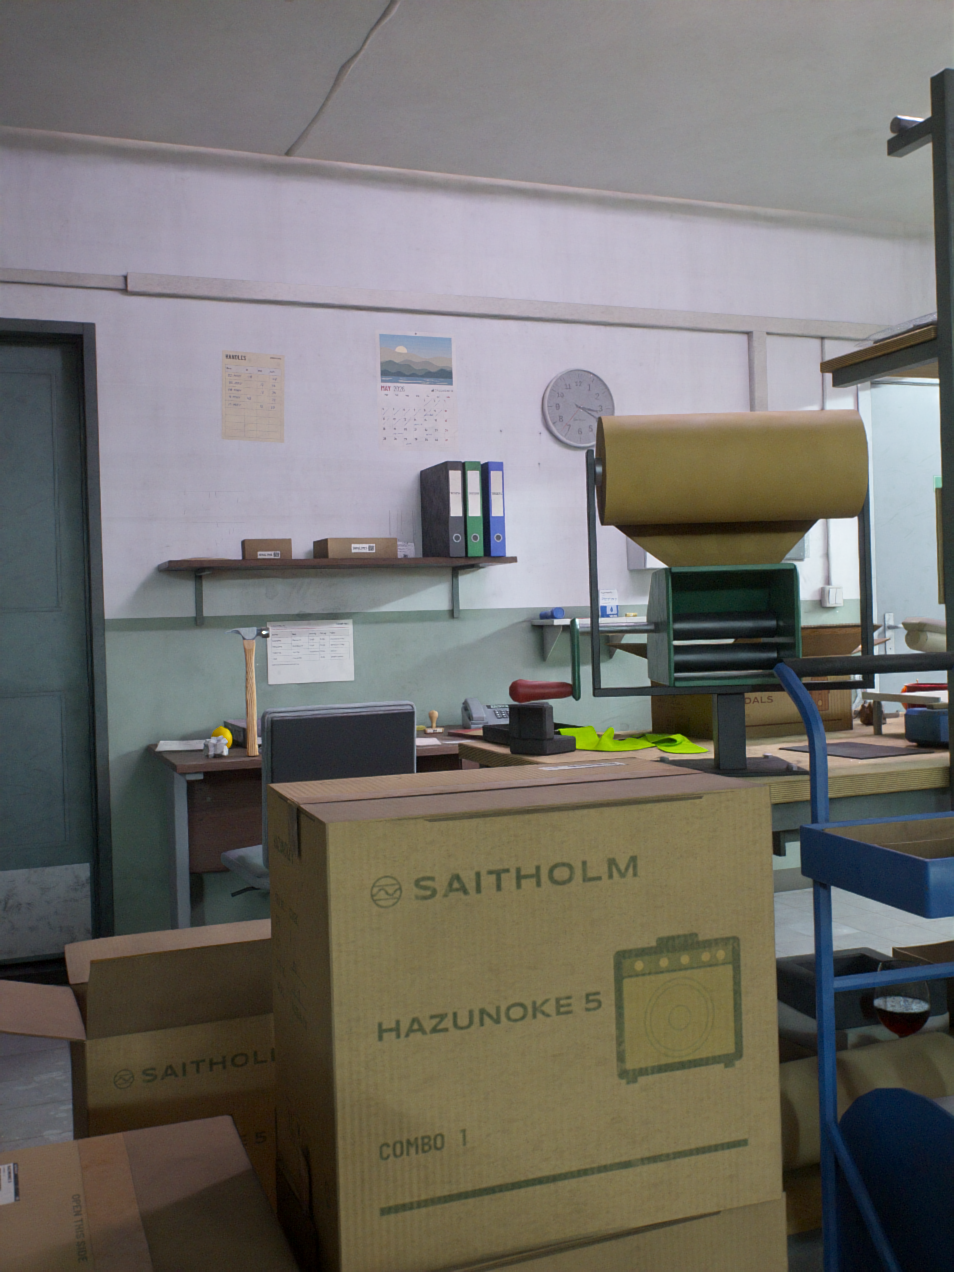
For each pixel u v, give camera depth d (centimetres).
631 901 117.2
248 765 352.2
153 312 410.4
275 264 425.2
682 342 482.6
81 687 411.0
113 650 405.0
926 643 205.5
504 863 113.1
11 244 394.7
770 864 122.0
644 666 475.5
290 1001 126.2
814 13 335.7
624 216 473.8
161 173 411.7
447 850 111.3
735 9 332.2
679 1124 118.7
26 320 395.8
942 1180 136.9
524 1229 113.6
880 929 434.8
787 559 492.2
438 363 446.0
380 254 438.7
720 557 185.6
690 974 119.1
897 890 130.6
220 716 417.3
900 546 519.8
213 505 417.0
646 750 216.0
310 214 429.7
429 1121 110.5
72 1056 201.0
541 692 189.1
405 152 426.6
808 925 443.3
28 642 405.1
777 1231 123.1
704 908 119.7
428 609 444.2
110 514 405.0
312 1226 119.3
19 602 404.2
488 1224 112.4
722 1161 120.2
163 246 411.7
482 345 452.4
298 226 428.2
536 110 394.5
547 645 457.1
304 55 351.5
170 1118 181.2
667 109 396.8
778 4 330.1
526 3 325.5
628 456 172.3
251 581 421.4
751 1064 121.2
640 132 415.1
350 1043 108.1
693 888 119.3
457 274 449.1
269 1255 114.0
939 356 182.1
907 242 522.0
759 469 172.5
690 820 119.4
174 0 318.5
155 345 410.6
